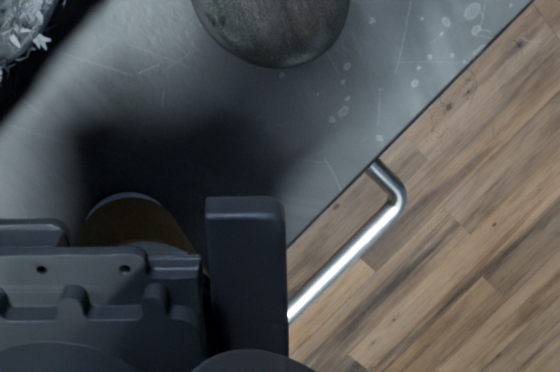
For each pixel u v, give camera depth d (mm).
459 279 1446
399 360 1486
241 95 367
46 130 347
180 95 358
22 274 176
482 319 1505
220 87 362
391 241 1365
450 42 387
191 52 352
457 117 1299
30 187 356
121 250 174
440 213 1371
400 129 399
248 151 380
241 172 383
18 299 180
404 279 1408
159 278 176
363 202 1315
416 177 1325
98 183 364
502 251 1448
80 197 365
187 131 367
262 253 194
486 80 1286
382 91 387
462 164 1341
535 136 1362
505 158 1362
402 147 1293
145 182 371
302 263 1330
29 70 334
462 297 1466
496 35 394
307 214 404
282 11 326
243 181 386
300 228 406
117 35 339
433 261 1410
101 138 356
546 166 1396
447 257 1416
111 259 174
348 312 1402
